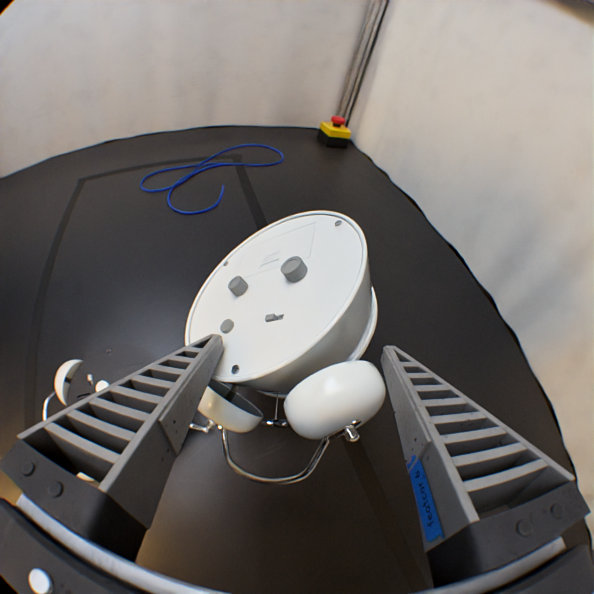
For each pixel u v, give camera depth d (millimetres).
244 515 173
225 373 107
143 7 244
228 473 193
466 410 72
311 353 96
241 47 435
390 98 517
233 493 183
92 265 278
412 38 377
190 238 342
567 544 142
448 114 398
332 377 92
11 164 329
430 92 403
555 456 248
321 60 527
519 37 186
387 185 571
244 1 328
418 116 456
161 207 367
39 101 275
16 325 195
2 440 117
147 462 50
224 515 169
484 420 64
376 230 447
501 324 387
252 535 163
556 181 253
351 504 196
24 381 168
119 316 251
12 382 159
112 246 303
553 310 306
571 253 258
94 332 231
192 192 404
